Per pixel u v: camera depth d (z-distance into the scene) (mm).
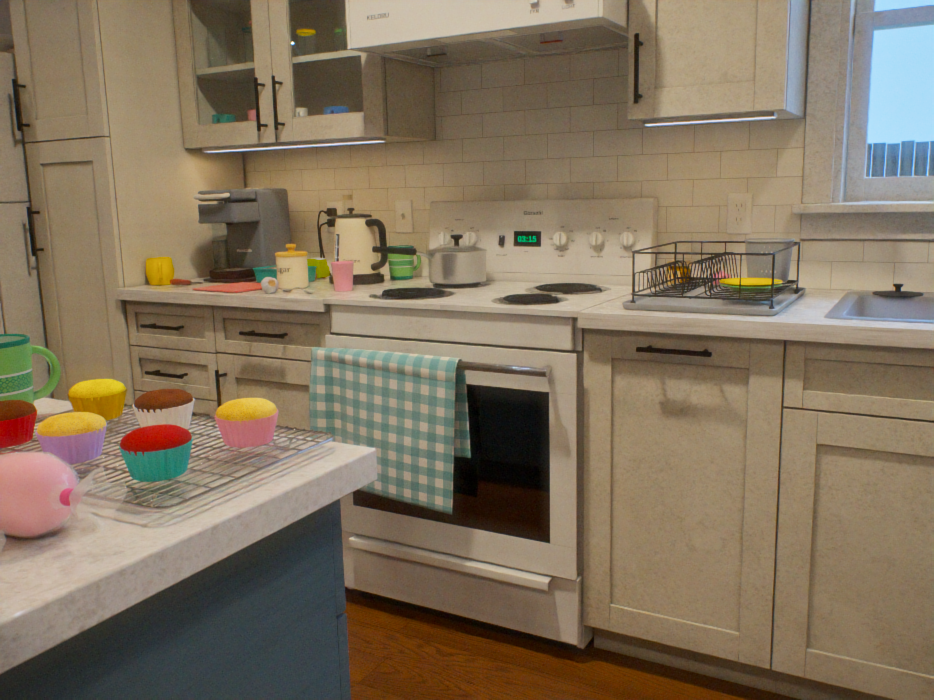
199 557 740
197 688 789
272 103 2767
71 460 871
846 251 2278
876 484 1778
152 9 2843
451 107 2787
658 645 2166
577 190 2621
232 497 816
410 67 2674
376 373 2230
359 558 2475
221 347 2640
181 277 3028
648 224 2465
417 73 2711
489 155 2748
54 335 3017
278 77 2738
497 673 2148
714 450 1935
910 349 1697
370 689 2092
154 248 2917
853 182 2325
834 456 1809
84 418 881
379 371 2224
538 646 2270
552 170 2651
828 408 1792
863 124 2289
